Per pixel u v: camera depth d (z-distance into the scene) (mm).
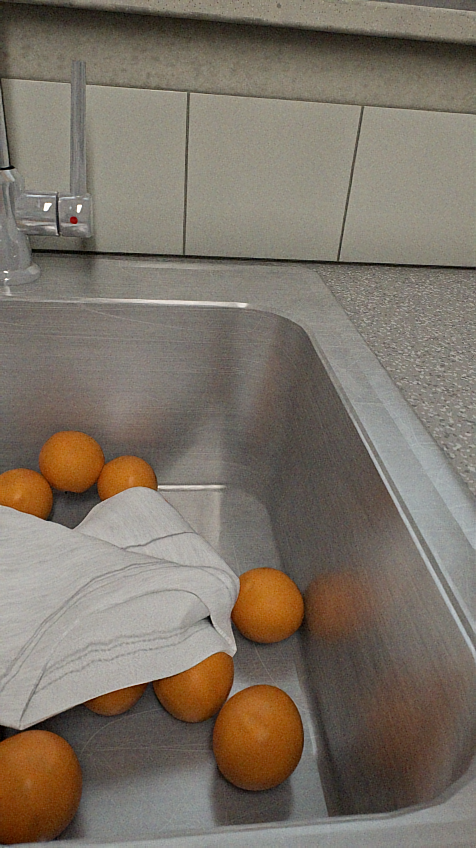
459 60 513
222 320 480
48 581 376
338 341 426
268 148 529
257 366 495
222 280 519
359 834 155
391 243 587
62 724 352
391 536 280
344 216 569
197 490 546
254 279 528
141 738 348
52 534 392
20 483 458
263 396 502
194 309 473
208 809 318
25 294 457
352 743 310
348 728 317
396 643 268
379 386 369
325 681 356
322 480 385
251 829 156
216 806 320
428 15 474
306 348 441
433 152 547
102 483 486
